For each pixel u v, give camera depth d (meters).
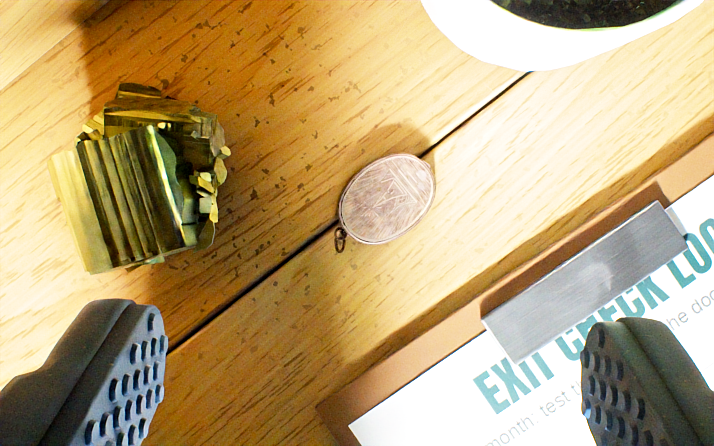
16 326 0.281
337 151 0.276
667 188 0.270
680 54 0.272
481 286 0.277
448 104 0.274
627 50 0.272
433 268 0.277
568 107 0.274
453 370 0.273
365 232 0.271
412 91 0.275
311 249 0.278
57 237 0.279
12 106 0.278
